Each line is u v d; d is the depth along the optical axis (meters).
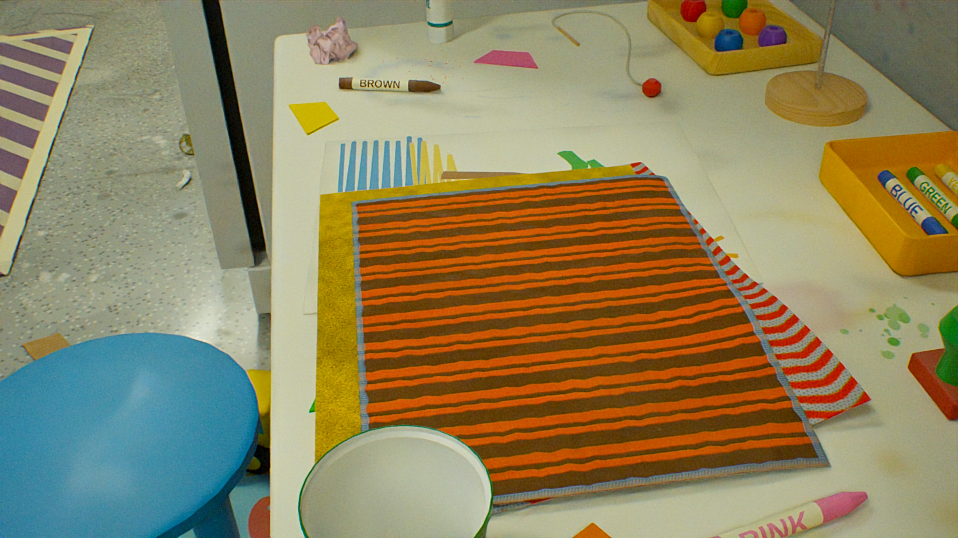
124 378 0.840
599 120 0.752
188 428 0.786
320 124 0.758
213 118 1.141
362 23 1.105
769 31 0.829
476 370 0.505
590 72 0.828
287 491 0.449
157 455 0.762
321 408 0.487
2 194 1.668
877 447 0.459
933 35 0.786
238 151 1.185
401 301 0.554
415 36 0.908
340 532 0.368
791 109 0.738
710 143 0.716
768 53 0.811
